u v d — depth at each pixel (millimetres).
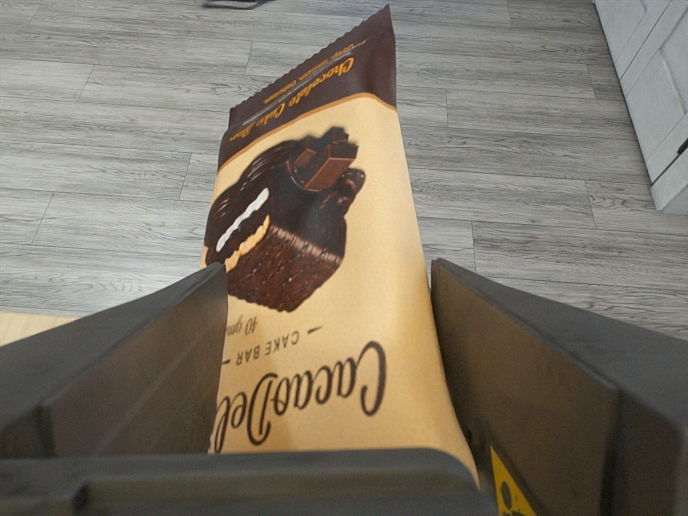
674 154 1437
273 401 101
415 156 1574
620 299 1345
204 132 1594
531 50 1851
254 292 124
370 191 120
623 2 1774
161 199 1458
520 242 1425
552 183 1538
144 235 1395
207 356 99
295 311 111
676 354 57
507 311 76
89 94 1661
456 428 89
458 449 86
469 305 90
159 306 79
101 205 1441
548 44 1871
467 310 91
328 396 95
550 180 1543
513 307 76
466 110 1683
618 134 1651
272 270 124
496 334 78
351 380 94
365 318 100
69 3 1898
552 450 62
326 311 106
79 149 1542
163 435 76
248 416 104
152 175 1501
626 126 1671
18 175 1484
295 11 1920
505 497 76
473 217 1463
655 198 1506
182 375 85
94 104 1639
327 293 109
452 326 101
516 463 72
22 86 1669
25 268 1331
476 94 1723
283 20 1890
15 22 1832
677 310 1334
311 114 151
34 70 1709
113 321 72
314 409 95
